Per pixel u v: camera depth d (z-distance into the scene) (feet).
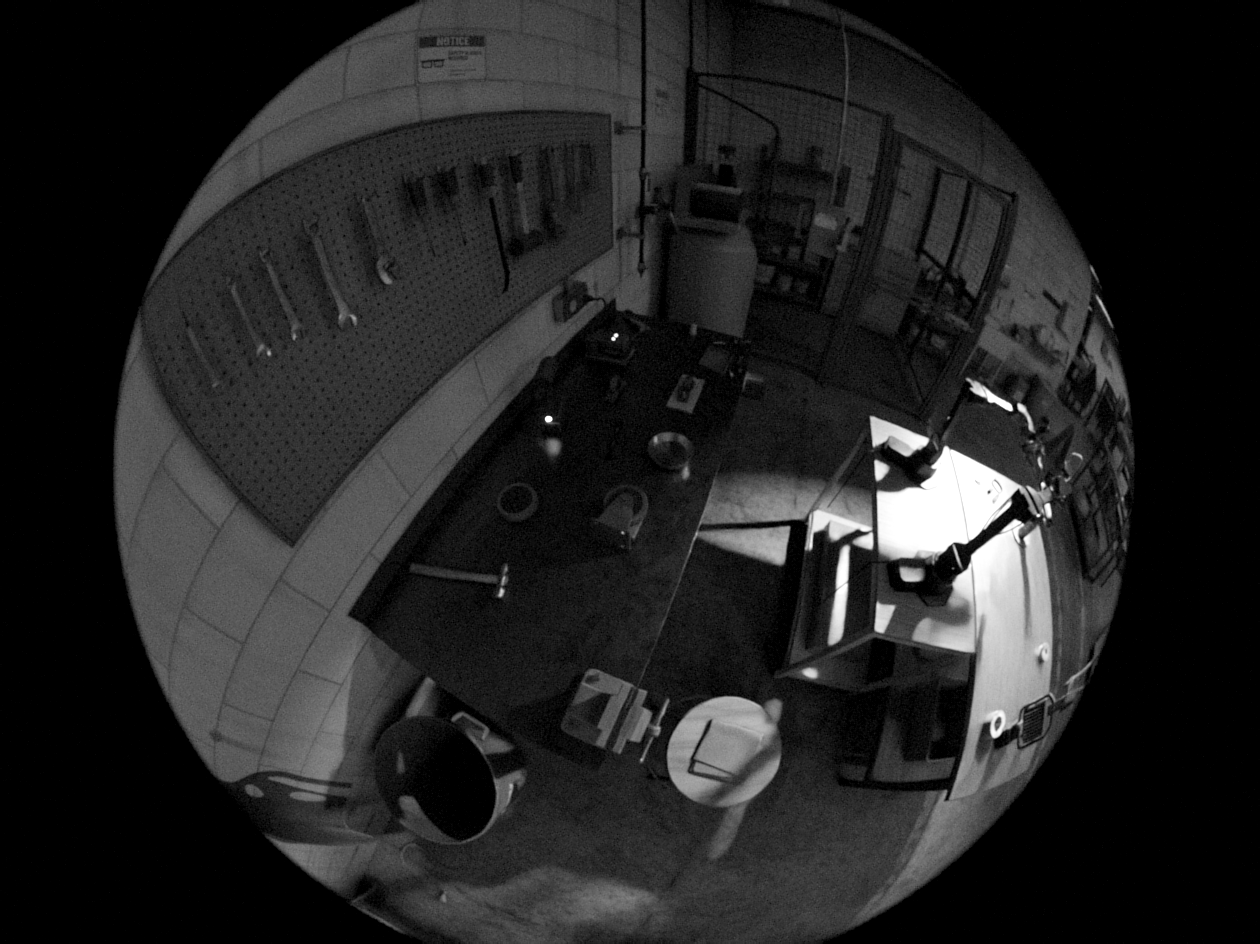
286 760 1.528
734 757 2.585
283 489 1.682
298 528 1.848
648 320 5.854
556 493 3.640
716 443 4.060
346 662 2.498
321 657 2.192
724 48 5.693
